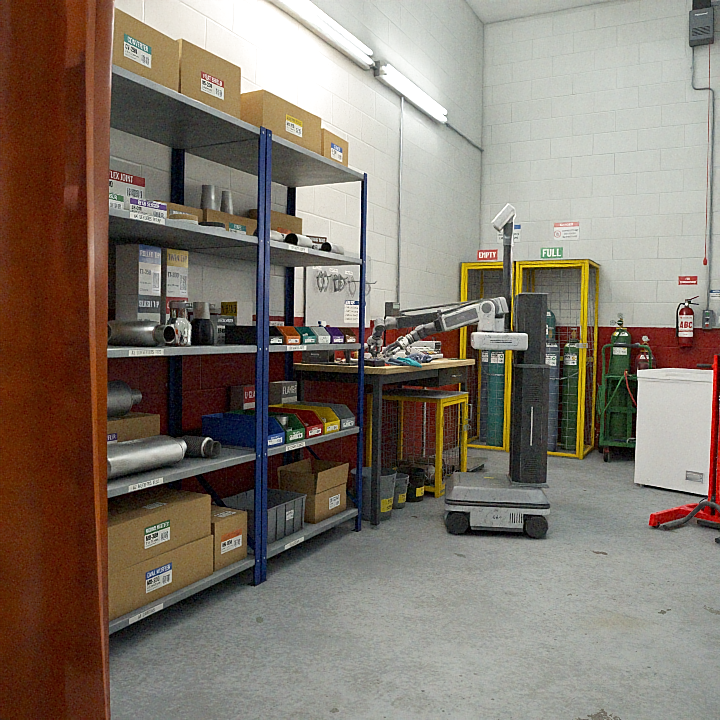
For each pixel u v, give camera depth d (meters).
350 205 4.567
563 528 3.851
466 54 6.466
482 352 6.745
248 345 2.908
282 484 3.524
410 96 5.252
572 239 6.546
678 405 4.719
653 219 6.203
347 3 4.439
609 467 5.629
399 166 5.224
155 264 2.768
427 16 5.612
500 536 3.685
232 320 3.197
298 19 3.915
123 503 2.543
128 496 2.925
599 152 6.408
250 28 3.553
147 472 2.467
